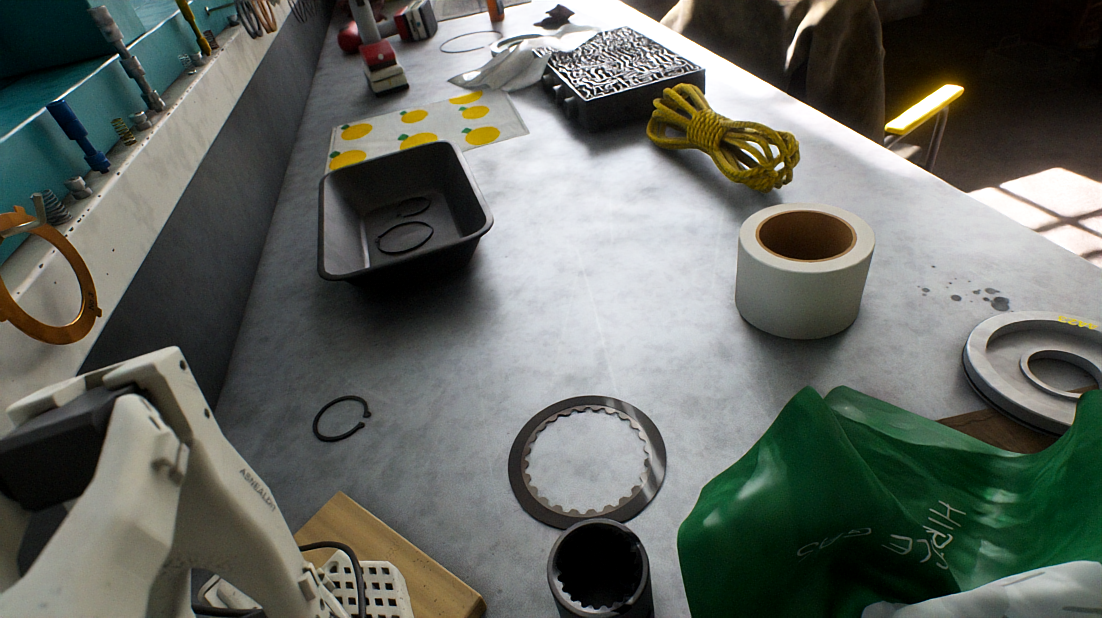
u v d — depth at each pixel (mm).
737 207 678
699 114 745
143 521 153
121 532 147
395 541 397
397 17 1512
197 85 667
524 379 520
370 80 1224
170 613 216
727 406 461
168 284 534
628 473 429
